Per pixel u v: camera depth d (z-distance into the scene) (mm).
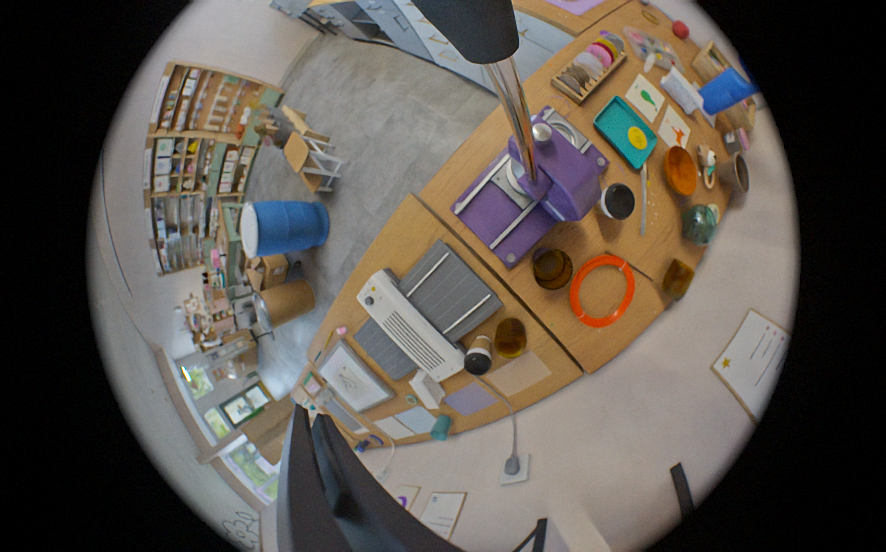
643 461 98
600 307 378
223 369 3445
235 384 3523
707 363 111
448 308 480
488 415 548
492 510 209
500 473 322
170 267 1434
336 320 684
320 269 1880
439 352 465
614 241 348
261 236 1087
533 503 177
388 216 1511
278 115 1216
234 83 1084
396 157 1410
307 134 1352
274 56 1271
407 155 1380
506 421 518
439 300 484
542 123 170
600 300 377
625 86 249
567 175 189
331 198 1680
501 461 364
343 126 1523
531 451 335
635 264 334
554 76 297
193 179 1319
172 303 1712
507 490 253
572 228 378
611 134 301
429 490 374
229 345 1931
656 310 320
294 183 1854
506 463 323
